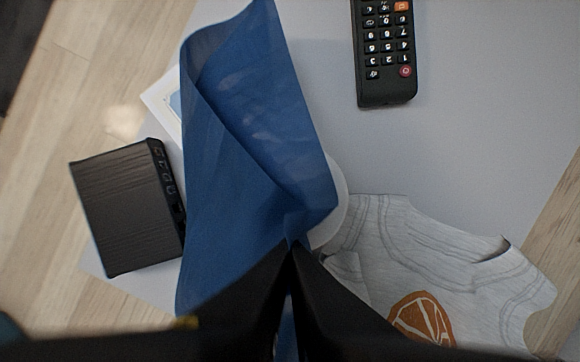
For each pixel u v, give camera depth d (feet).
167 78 0.635
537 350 0.719
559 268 0.704
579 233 0.697
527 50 0.673
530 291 0.670
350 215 0.694
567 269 0.704
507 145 0.688
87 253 0.743
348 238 0.705
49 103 0.724
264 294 0.185
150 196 0.643
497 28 0.672
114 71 0.713
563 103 0.677
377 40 0.618
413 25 0.617
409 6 0.611
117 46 0.709
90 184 0.647
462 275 0.668
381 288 0.691
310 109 0.699
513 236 0.701
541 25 0.668
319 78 0.694
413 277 0.684
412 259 0.705
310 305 0.177
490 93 0.682
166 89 0.637
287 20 0.688
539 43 0.671
